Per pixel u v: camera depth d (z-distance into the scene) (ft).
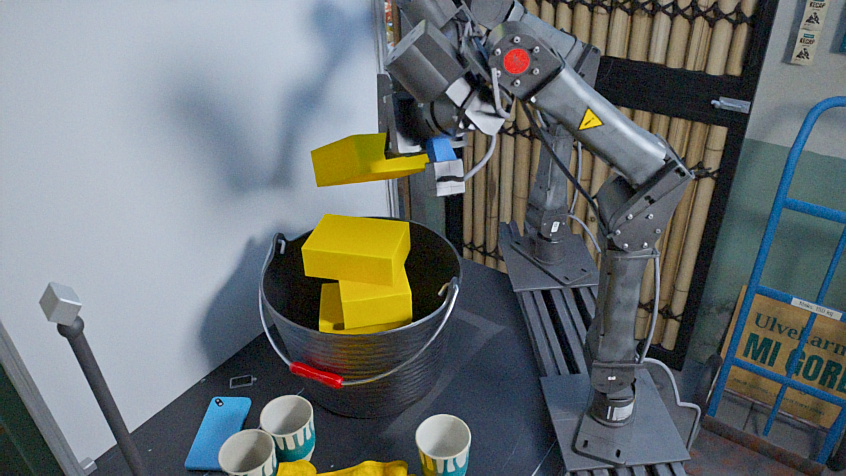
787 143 5.856
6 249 2.623
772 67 5.627
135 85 2.884
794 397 6.806
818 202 5.937
